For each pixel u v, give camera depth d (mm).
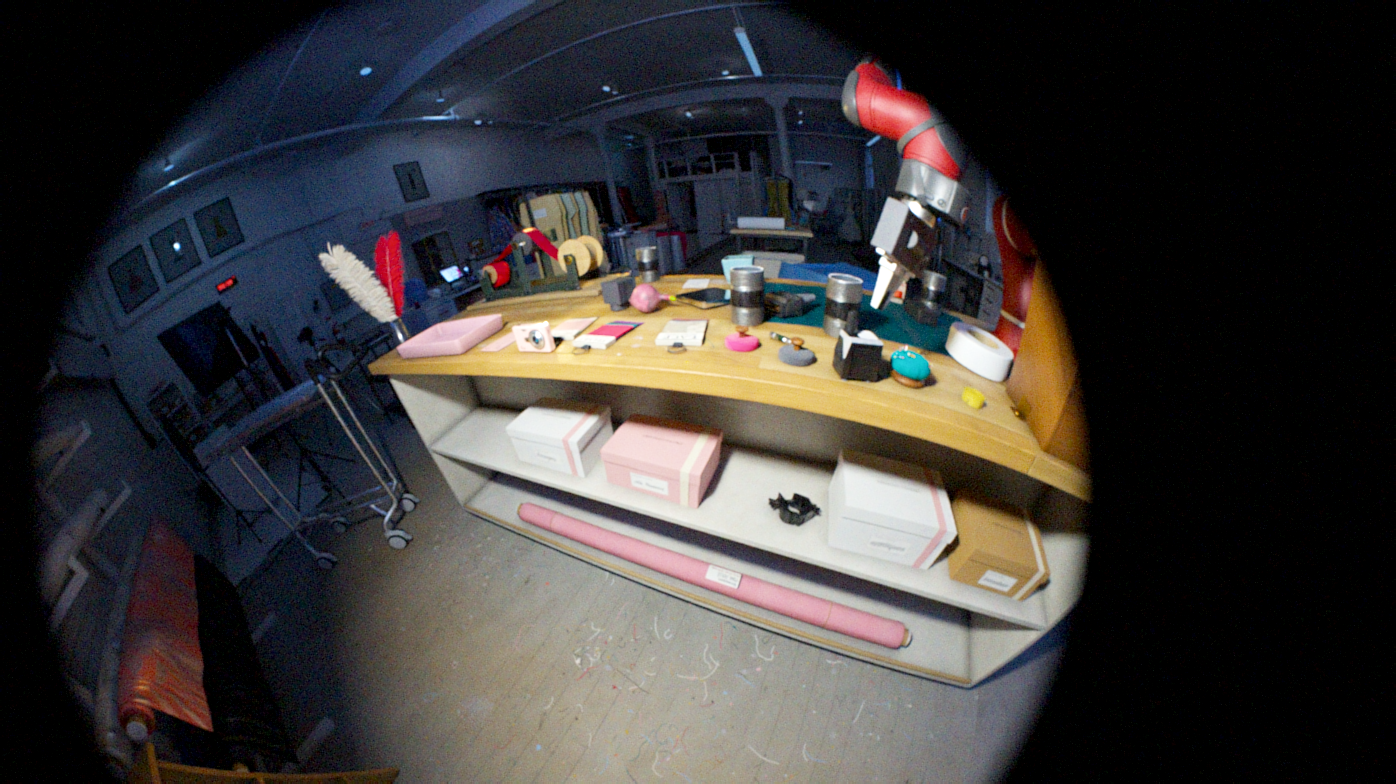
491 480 1773
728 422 948
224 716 600
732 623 1058
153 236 1904
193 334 1284
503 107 4640
